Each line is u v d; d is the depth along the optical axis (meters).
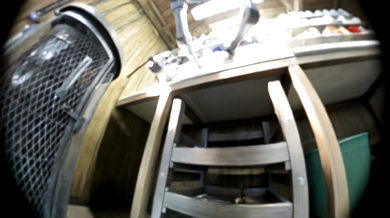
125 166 0.824
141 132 1.087
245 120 0.832
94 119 0.673
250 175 0.623
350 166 0.128
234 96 0.635
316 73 0.372
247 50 0.972
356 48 0.172
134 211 0.275
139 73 1.179
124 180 0.768
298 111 0.645
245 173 0.647
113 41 0.390
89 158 0.566
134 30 1.137
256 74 0.419
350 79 0.299
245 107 0.714
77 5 0.235
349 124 0.371
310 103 0.238
